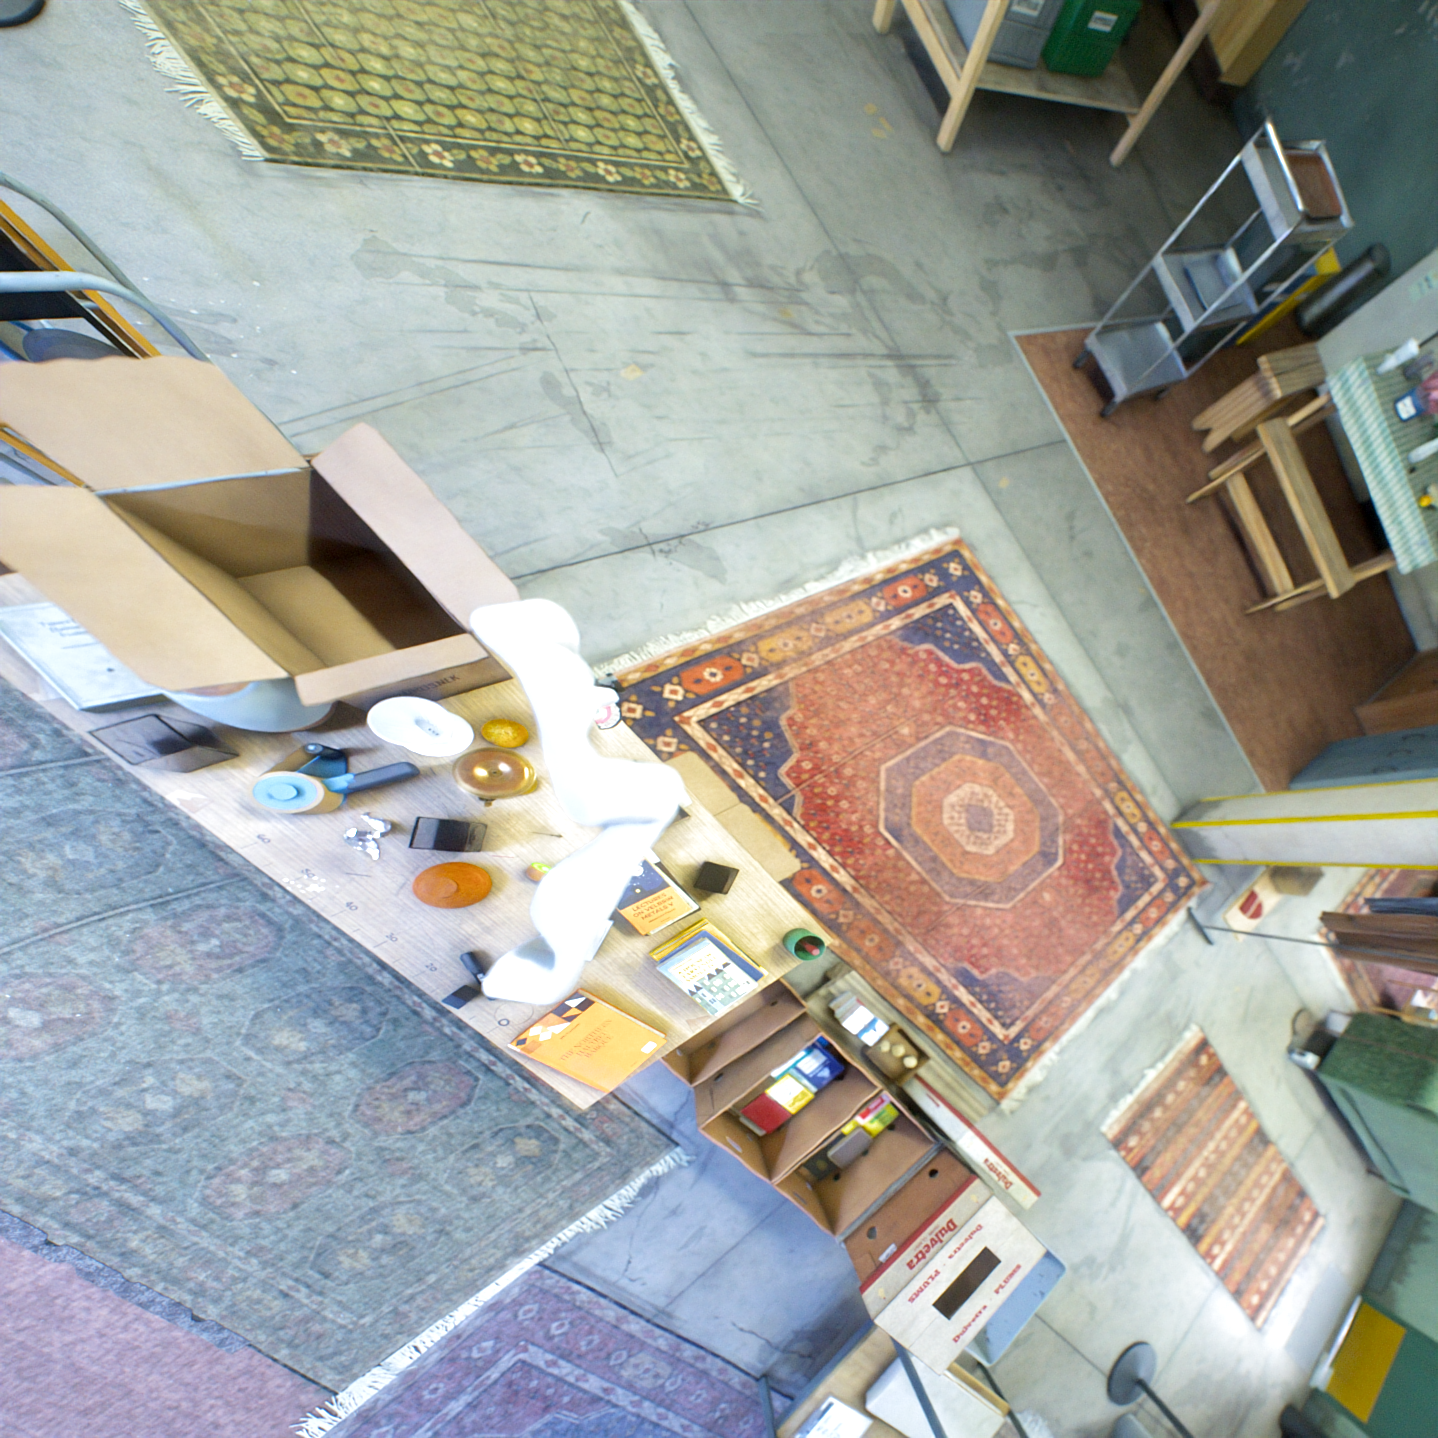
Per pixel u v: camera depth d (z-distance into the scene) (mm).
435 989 814
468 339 1477
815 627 1909
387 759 799
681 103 1764
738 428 1813
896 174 2147
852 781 1952
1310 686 3460
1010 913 2261
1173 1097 2691
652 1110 1612
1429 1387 2970
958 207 2285
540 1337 1461
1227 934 2954
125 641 531
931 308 2200
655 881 906
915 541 2116
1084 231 2643
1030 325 2451
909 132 2184
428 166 1448
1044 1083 2315
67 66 1166
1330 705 3569
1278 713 3275
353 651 781
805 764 1872
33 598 654
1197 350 2910
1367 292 3422
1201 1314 2730
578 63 1627
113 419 528
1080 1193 2385
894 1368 1697
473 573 657
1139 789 2669
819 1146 1442
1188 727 2867
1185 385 2971
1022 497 2388
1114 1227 2473
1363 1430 2935
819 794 1891
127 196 1199
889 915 1999
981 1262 1483
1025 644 2358
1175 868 2767
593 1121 1538
